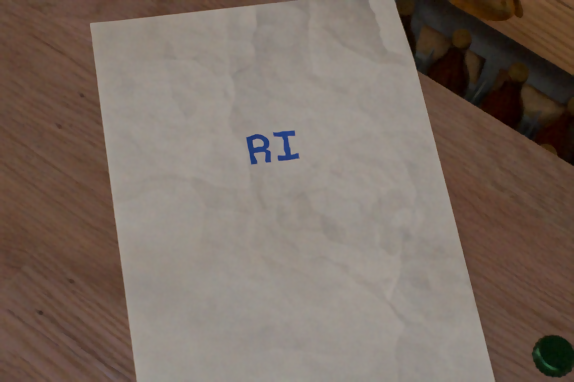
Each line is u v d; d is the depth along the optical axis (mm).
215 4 1006
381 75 986
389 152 958
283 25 1000
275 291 903
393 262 919
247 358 881
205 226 921
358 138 961
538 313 911
